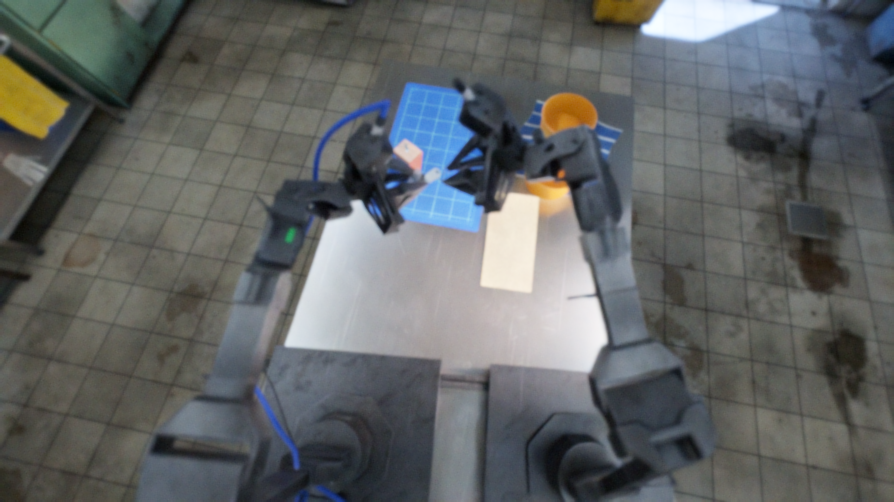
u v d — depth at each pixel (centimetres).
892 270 172.2
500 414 72.2
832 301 166.9
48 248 173.3
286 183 41.5
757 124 200.3
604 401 36.6
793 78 211.5
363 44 218.4
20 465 142.8
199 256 172.4
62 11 162.3
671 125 199.7
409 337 80.7
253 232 176.8
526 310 82.9
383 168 51.1
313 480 51.8
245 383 34.0
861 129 199.5
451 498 70.4
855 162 192.3
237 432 31.8
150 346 158.4
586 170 37.4
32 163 167.0
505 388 73.8
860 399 152.8
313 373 74.6
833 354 159.0
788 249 175.4
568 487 61.0
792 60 216.1
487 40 220.1
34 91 151.9
